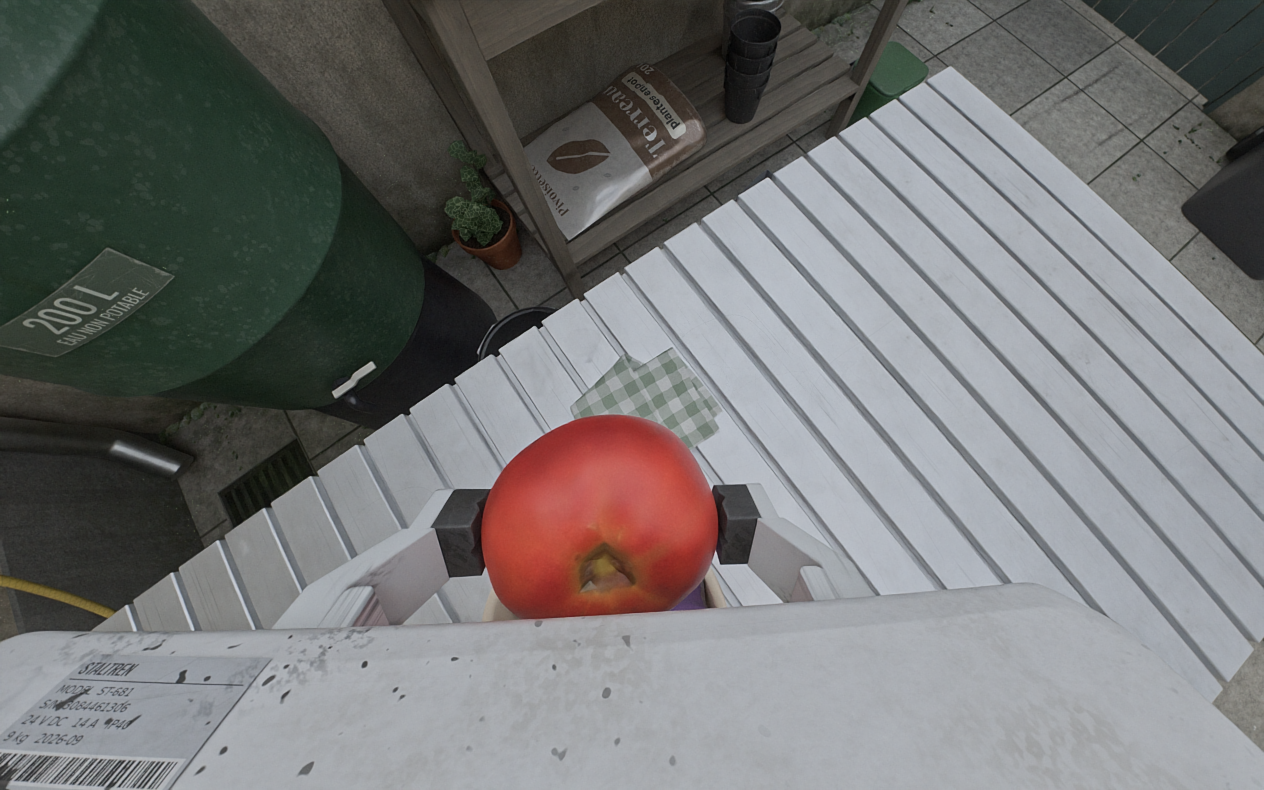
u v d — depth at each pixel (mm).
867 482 398
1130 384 423
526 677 52
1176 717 51
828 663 57
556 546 81
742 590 375
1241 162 1220
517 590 83
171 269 399
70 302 349
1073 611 67
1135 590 373
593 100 1018
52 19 269
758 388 421
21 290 318
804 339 437
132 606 372
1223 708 956
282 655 52
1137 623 366
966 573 378
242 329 498
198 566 377
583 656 55
